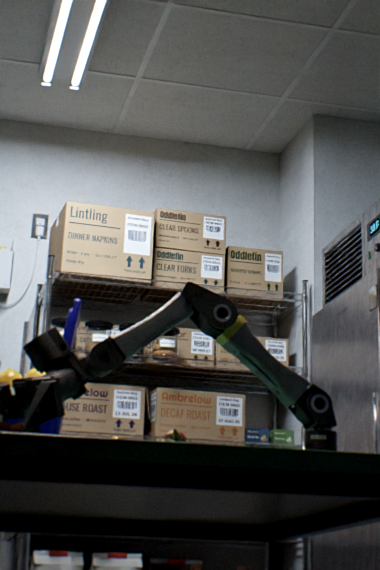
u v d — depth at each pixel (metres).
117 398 4.258
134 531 2.632
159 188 4.981
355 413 3.820
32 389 2.056
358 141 4.788
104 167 4.950
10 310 4.610
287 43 4.208
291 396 2.228
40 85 4.587
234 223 5.013
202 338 4.496
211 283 4.536
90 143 4.974
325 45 4.216
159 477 1.642
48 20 4.086
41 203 4.813
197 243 4.581
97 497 2.115
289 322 4.754
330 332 4.165
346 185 4.694
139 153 5.018
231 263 4.617
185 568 4.274
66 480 1.610
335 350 4.089
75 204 4.420
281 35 4.152
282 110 4.759
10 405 2.071
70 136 4.962
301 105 4.709
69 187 4.873
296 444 4.468
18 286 4.655
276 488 1.677
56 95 4.671
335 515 2.254
